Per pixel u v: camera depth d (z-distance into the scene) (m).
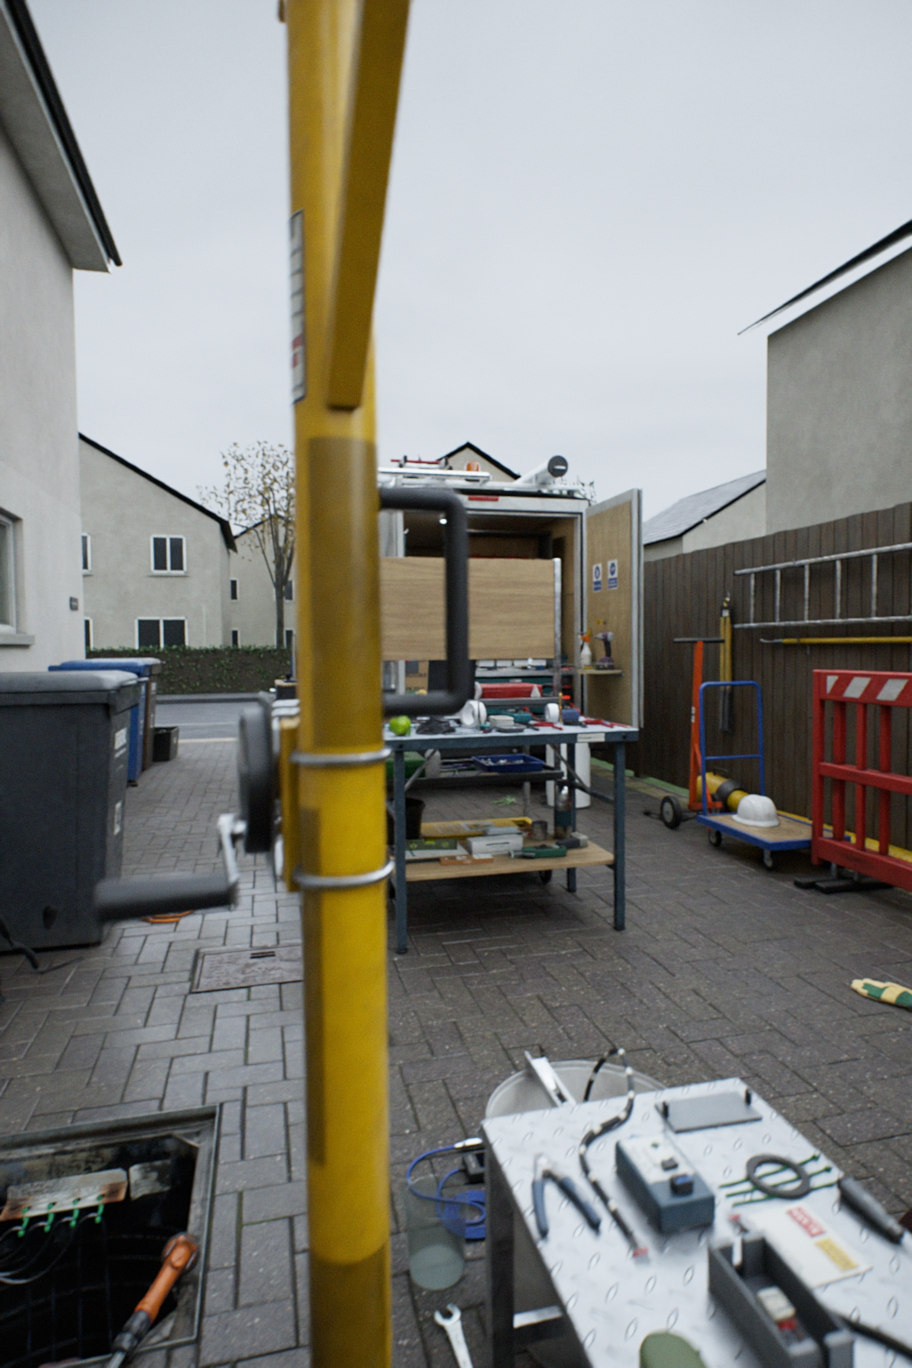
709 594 5.422
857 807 3.482
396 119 0.501
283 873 0.703
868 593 3.997
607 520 5.520
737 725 5.130
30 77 5.229
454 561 0.683
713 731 5.407
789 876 3.777
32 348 6.377
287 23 0.623
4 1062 2.143
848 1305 0.742
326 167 0.611
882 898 3.441
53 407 6.989
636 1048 2.185
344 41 0.611
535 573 3.632
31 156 6.073
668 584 5.969
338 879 0.631
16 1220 1.798
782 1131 1.008
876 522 3.936
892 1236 0.817
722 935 3.021
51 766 2.841
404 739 2.814
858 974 2.657
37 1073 2.085
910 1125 1.824
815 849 3.746
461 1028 2.308
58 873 2.886
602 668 5.361
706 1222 0.845
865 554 3.896
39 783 2.837
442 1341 1.271
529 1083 1.432
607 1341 0.706
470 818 5.108
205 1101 1.949
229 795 6.000
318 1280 0.656
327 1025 0.641
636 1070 2.075
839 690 3.571
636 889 3.597
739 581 5.077
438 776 3.572
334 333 0.577
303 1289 1.376
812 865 3.960
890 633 3.861
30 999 2.525
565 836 3.424
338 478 0.622
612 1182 0.915
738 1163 0.946
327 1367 0.655
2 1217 1.734
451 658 0.688
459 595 0.685
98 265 7.807
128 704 3.126
